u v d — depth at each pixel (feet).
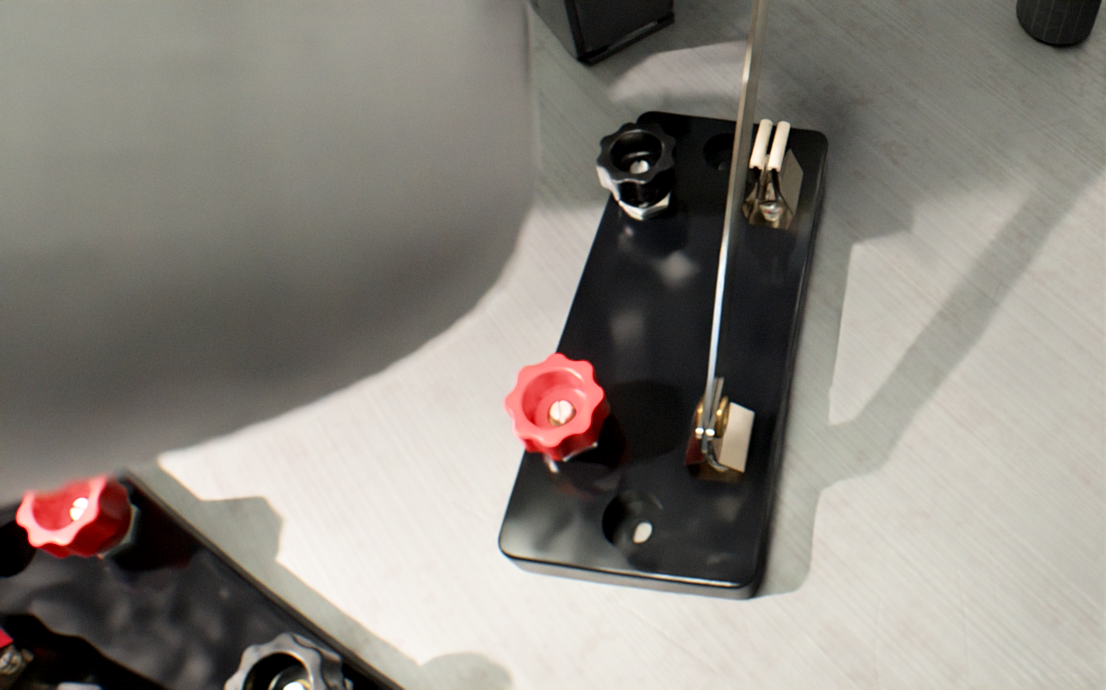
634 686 0.451
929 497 0.563
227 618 0.391
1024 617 0.519
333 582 0.448
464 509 0.497
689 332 0.577
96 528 0.368
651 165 0.630
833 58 0.822
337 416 0.516
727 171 0.673
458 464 0.515
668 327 0.577
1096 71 0.869
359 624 0.436
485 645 0.447
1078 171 0.779
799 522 0.537
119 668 0.354
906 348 0.636
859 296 0.658
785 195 0.620
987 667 0.495
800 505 0.545
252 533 0.452
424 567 0.468
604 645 0.463
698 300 0.595
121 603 0.377
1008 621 0.516
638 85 0.759
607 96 0.744
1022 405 0.620
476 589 0.467
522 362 0.572
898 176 0.742
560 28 0.752
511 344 0.579
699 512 0.498
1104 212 0.752
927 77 0.825
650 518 0.510
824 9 0.864
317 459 0.494
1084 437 0.611
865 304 0.655
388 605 0.448
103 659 0.354
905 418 0.599
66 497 0.382
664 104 0.750
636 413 0.532
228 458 0.478
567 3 0.708
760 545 0.493
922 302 0.664
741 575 0.478
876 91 0.803
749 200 0.644
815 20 0.852
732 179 0.474
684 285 0.601
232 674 0.373
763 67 0.799
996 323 0.663
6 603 0.352
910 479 0.570
